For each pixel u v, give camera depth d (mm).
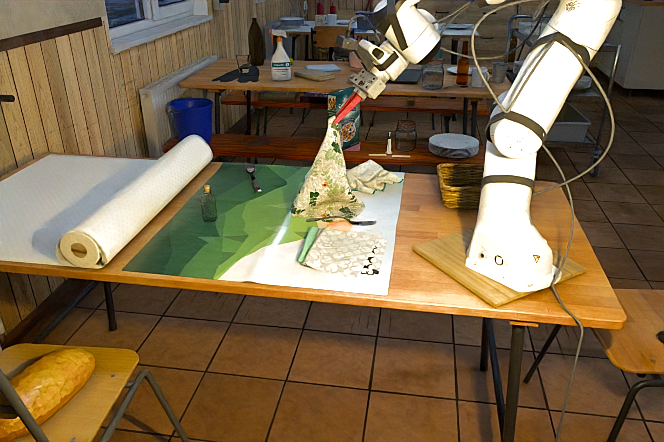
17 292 2172
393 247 1406
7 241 1437
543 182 1788
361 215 1571
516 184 1202
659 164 4013
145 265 1329
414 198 1677
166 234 1470
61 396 1296
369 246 1381
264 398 1953
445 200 1598
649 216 3251
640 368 1424
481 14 6215
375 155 2833
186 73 3350
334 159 1493
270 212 1589
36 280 2279
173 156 1722
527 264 1209
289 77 3115
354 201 1581
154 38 3072
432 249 1374
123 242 1372
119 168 1902
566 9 1055
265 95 3809
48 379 1289
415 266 1325
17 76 2094
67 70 2386
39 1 2184
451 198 1587
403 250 1394
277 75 3090
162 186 1590
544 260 1225
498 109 1139
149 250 1393
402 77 3141
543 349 1925
